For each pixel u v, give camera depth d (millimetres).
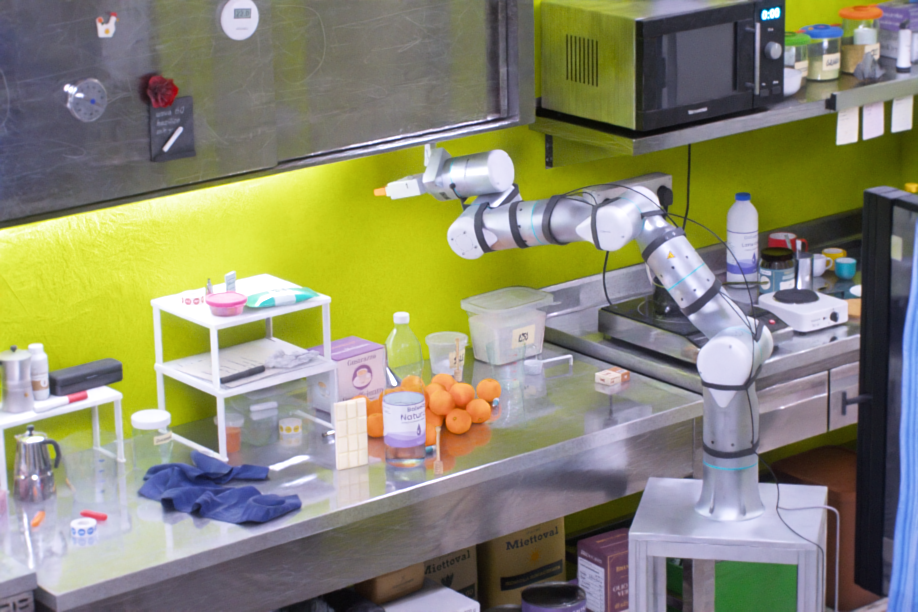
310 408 6219
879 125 6856
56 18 5234
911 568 4390
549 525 6616
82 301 5887
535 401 6236
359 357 6155
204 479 5707
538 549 6600
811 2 7180
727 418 5786
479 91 6018
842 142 6780
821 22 7223
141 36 5369
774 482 7520
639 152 6331
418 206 6450
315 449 5943
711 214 7114
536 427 6057
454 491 5790
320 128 5751
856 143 7425
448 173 6096
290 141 5707
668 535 5771
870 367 4417
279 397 6304
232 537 5436
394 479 5746
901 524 4406
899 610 4442
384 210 6384
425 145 6151
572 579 7081
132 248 5941
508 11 6014
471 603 5964
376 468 5815
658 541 5783
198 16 5447
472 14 5955
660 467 6193
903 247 4293
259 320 6215
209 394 6169
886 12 7130
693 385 6304
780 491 6015
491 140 6554
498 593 6574
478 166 6045
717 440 5811
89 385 5868
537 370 6426
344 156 5765
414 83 5891
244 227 6127
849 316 6728
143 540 5430
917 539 4360
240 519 5508
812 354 6495
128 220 5918
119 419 5862
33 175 5279
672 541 5774
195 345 6112
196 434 6058
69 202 5347
